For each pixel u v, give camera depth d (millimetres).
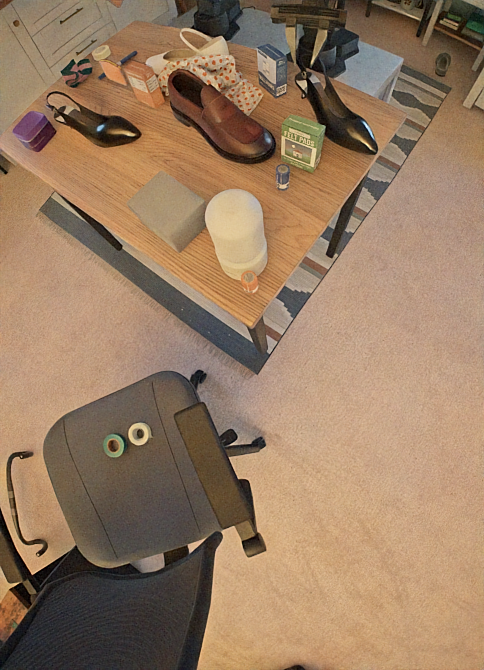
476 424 1145
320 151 556
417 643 913
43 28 1172
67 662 307
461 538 1031
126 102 674
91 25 1388
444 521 1056
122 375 1259
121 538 681
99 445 746
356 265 1337
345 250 1357
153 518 699
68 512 688
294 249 551
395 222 1383
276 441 1170
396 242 1358
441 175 1443
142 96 639
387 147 1490
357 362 1233
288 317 1287
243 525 514
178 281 1348
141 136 639
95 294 1358
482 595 949
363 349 1245
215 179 597
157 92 627
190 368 1256
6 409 1237
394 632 939
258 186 588
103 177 615
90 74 722
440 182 1432
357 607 984
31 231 1470
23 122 608
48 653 318
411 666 880
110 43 761
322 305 1299
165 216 502
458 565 1000
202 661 931
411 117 1542
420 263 1328
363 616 971
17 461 1175
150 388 787
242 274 491
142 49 735
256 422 1192
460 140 1501
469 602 946
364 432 1164
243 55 699
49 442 746
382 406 1185
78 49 1439
